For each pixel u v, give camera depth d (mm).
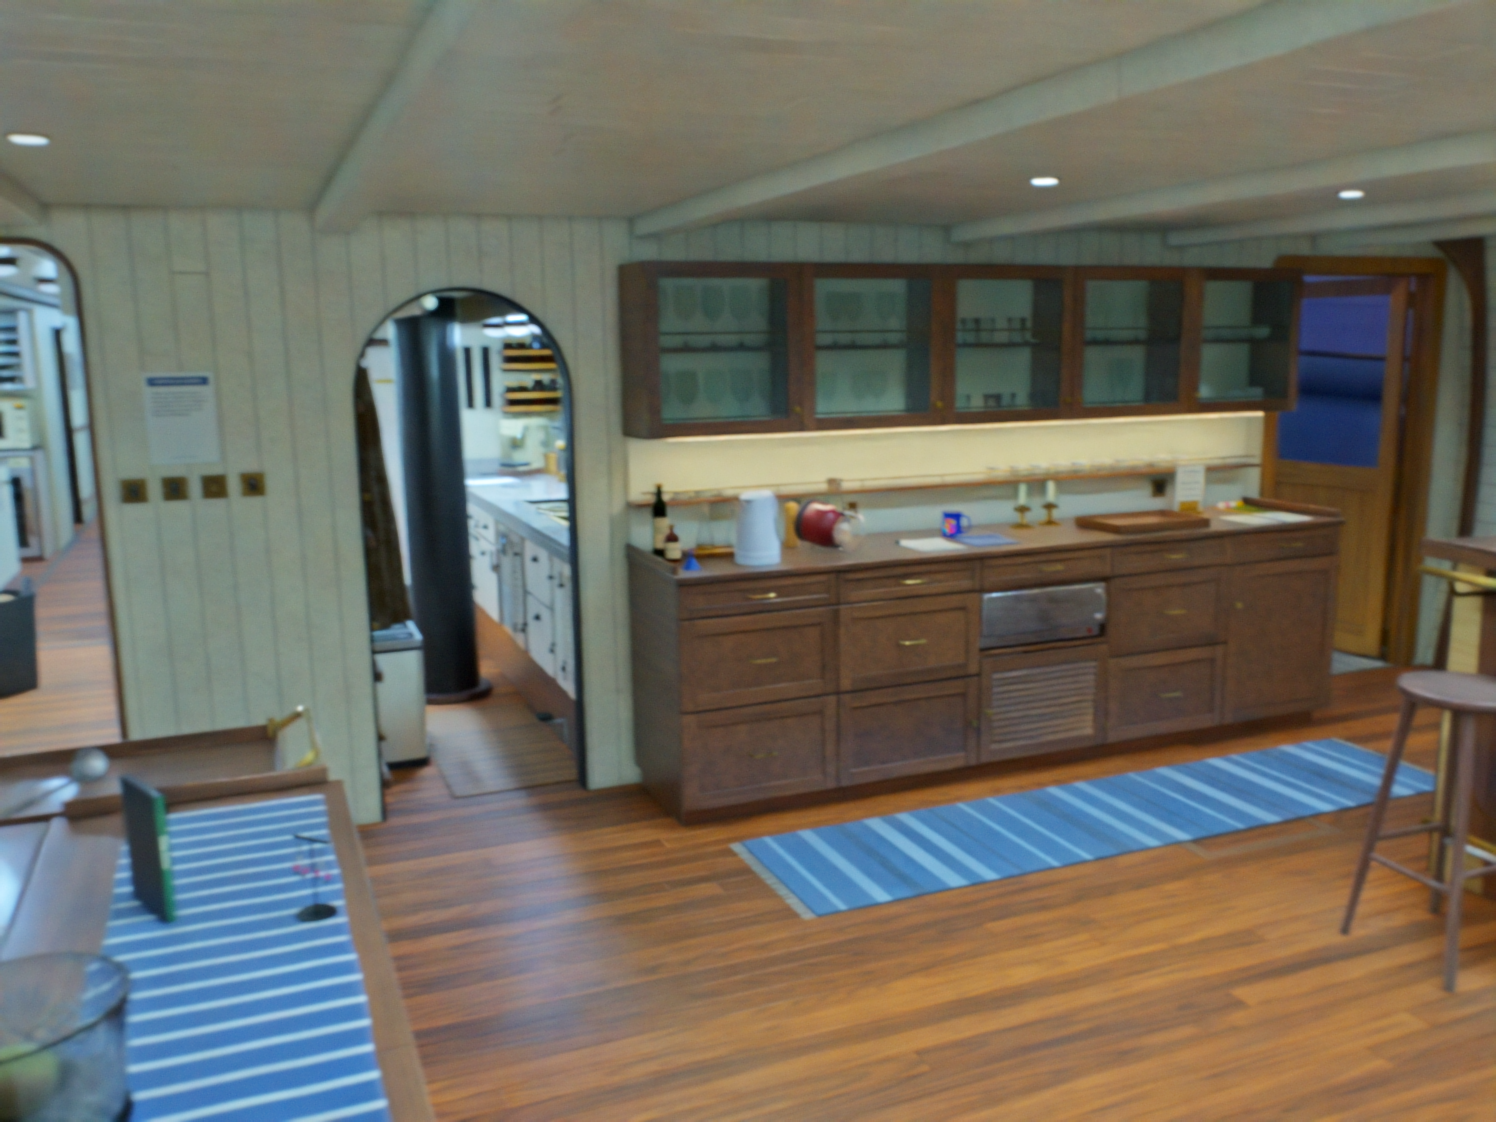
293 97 2290
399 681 4999
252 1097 1365
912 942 3552
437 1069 2961
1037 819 4431
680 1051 3021
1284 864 4037
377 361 7542
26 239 3808
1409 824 4351
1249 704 5274
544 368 7816
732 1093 2849
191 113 2429
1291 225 4787
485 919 3734
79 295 3887
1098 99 2108
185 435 4072
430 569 5916
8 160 2981
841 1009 3200
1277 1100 2792
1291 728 5433
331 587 4326
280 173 3268
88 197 3709
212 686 4230
